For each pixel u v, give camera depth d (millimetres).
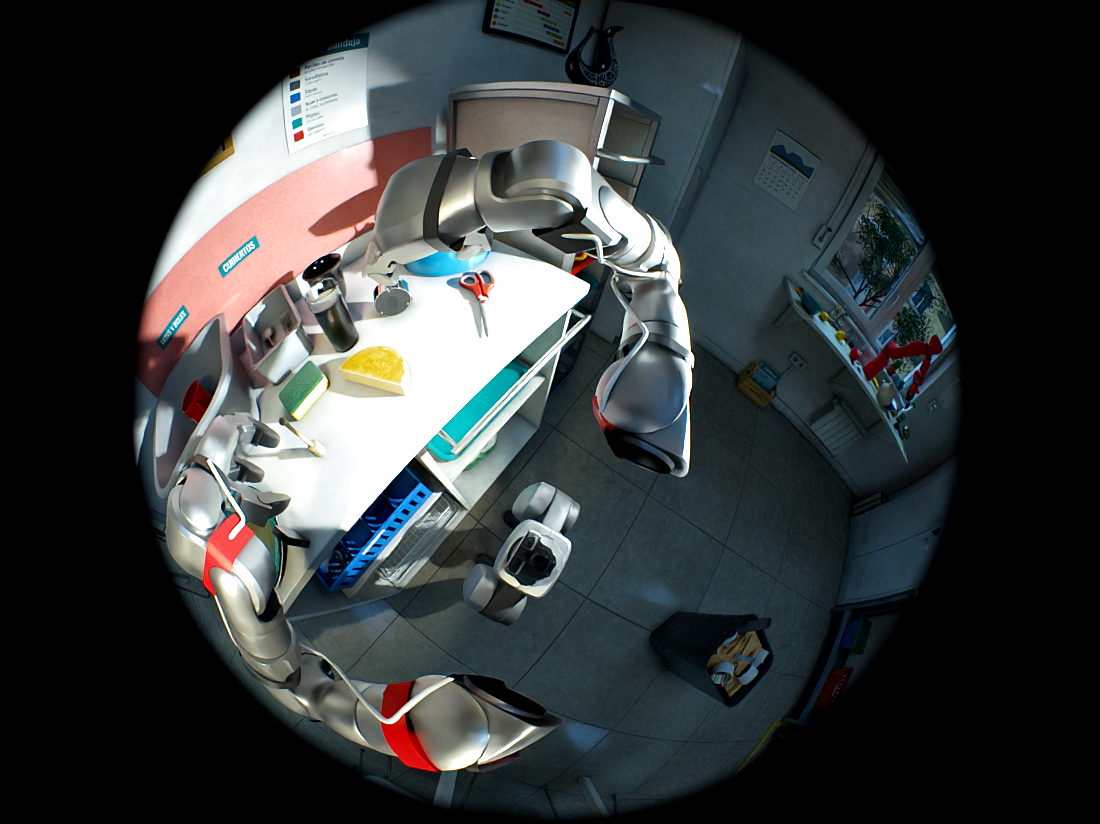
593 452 1376
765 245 1128
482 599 420
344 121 247
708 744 440
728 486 1376
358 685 84
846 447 1305
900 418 765
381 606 829
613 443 216
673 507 1277
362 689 81
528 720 76
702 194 1168
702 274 1566
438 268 537
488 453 1150
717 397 1710
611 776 377
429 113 402
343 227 478
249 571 67
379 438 357
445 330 476
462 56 274
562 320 714
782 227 968
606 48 237
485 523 1125
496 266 598
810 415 1571
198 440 146
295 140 185
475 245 210
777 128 523
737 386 1785
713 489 1355
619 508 1245
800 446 1636
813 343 1262
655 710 672
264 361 298
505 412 857
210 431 96
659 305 223
